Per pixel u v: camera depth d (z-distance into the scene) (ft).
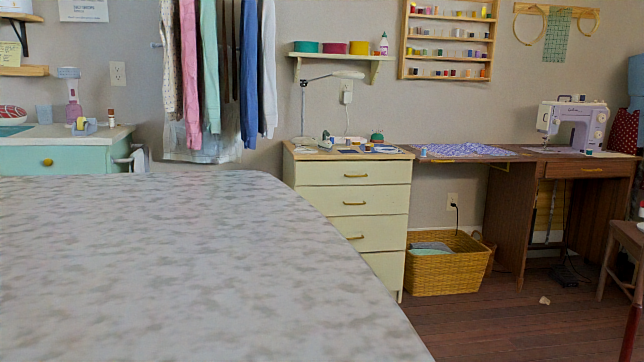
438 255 7.586
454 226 9.179
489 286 8.320
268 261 1.382
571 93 9.009
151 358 0.905
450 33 8.176
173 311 1.081
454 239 8.912
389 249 7.268
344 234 7.034
